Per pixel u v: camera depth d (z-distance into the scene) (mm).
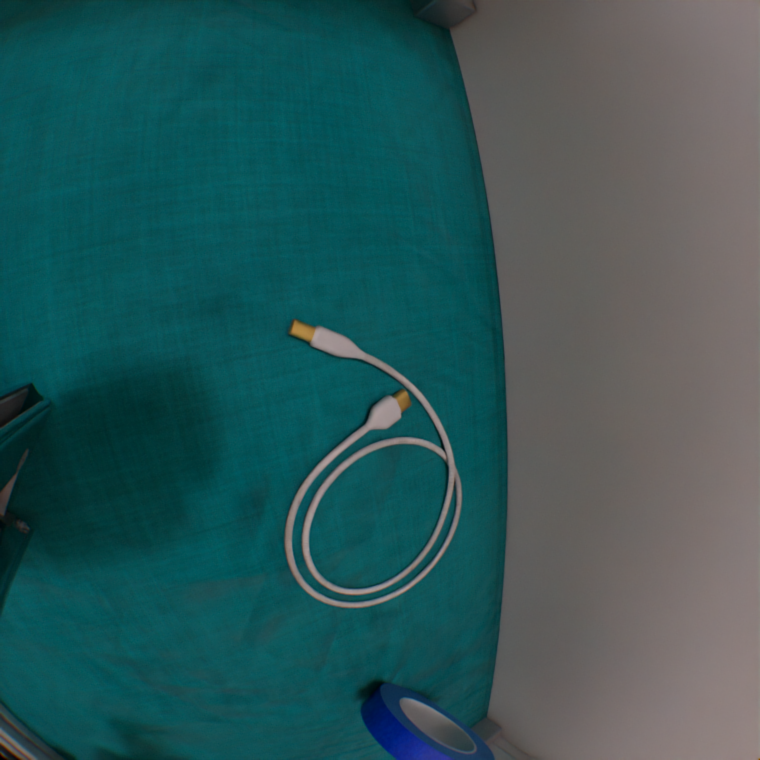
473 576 282
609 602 210
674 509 168
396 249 209
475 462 263
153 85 121
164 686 145
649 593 181
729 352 132
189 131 138
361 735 239
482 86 214
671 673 153
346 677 221
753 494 122
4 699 65
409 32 195
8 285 101
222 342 162
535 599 276
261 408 176
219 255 157
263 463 178
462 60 218
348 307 196
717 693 109
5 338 103
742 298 120
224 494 168
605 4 111
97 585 130
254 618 180
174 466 154
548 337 232
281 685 191
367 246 198
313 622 202
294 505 186
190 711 153
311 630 201
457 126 226
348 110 181
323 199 181
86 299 125
